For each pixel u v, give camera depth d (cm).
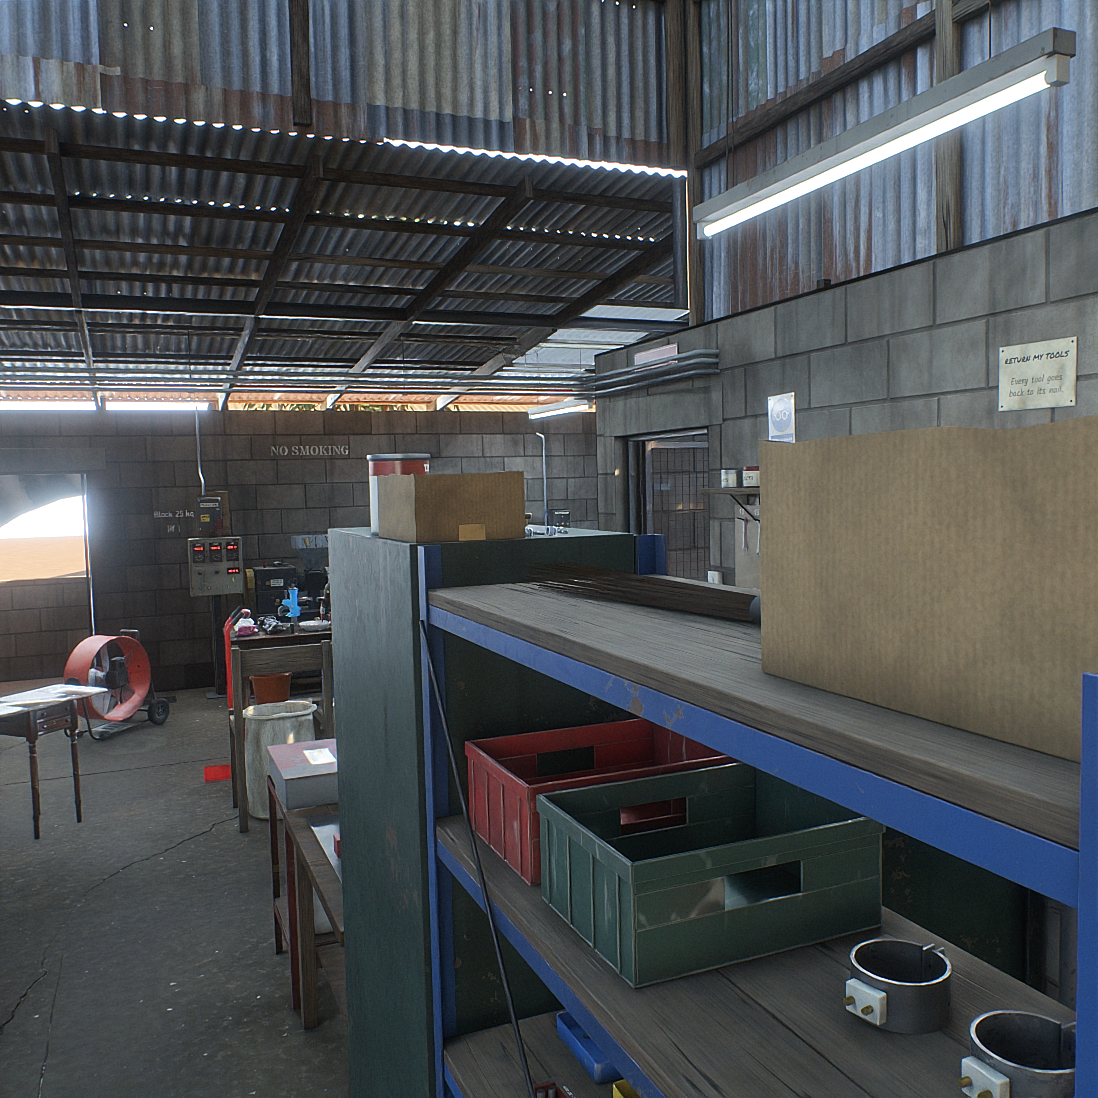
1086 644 55.2
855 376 379.3
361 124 428.0
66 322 659.6
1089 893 47.8
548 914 124.8
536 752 160.6
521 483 172.4
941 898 296.9
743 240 456.6
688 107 483.6
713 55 471.9
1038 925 306.6
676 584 126.7
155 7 394.0
